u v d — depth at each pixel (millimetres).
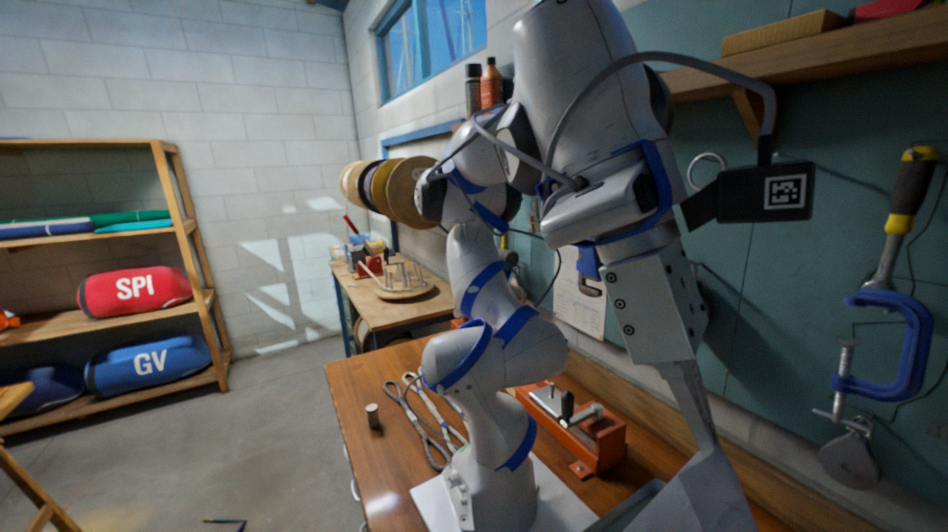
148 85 2569
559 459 864
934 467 499
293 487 1919
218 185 2892
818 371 594
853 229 528
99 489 1955
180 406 2627
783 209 211
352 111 3235
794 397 630
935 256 466
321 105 3109
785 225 598
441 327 2246
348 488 1899
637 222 266
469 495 674
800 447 666
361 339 2624
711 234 704
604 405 1045
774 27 490
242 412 2534
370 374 1249
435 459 878
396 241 2741
